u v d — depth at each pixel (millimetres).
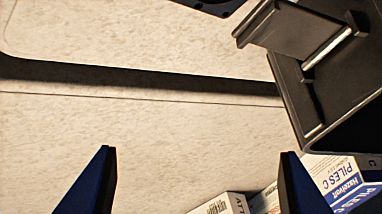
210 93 668
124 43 539
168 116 677
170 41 554
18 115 599
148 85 630
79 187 154
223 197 929
